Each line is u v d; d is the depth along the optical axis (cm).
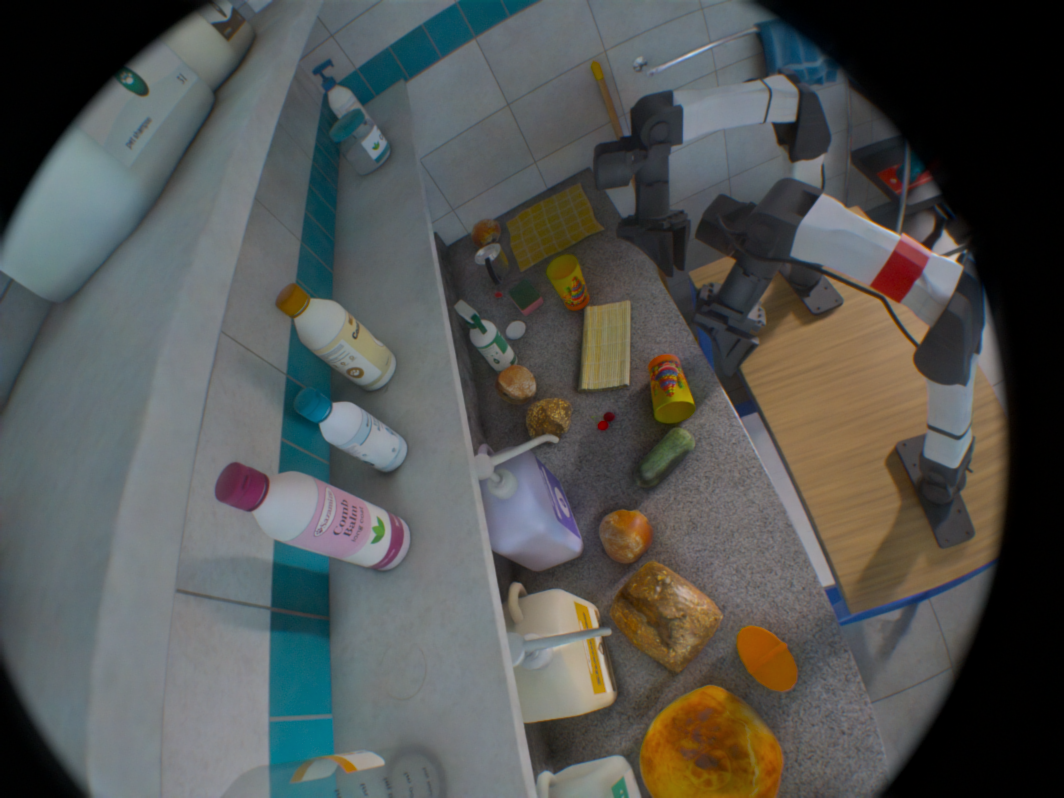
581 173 139.5
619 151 67.6
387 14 96.6
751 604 74.3
